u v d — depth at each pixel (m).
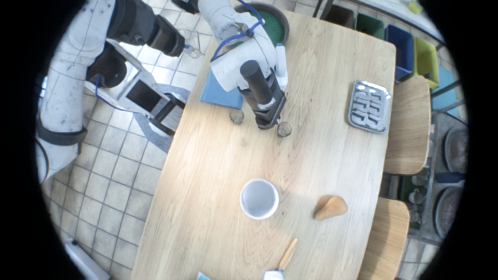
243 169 0.678
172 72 1.541
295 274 0.617
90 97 1.502
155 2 1.675
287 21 0.741
